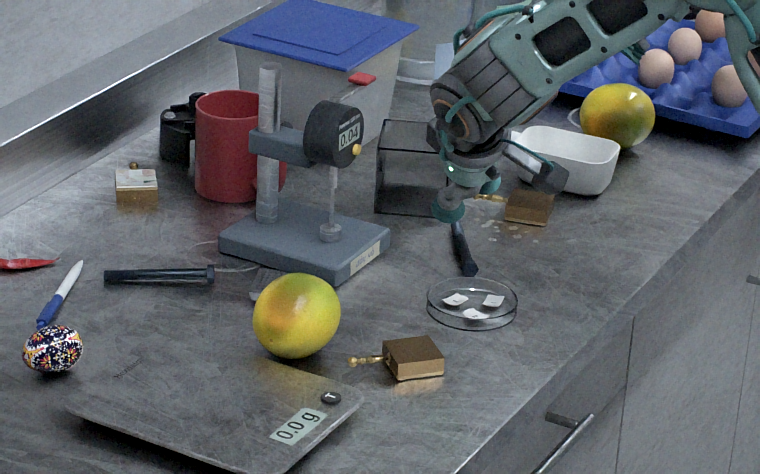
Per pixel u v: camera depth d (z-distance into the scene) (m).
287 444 1.744
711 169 2.336
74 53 2.307
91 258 2.073
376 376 1.889
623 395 2.244
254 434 1.756
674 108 2.422
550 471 2.093
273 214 2.109
